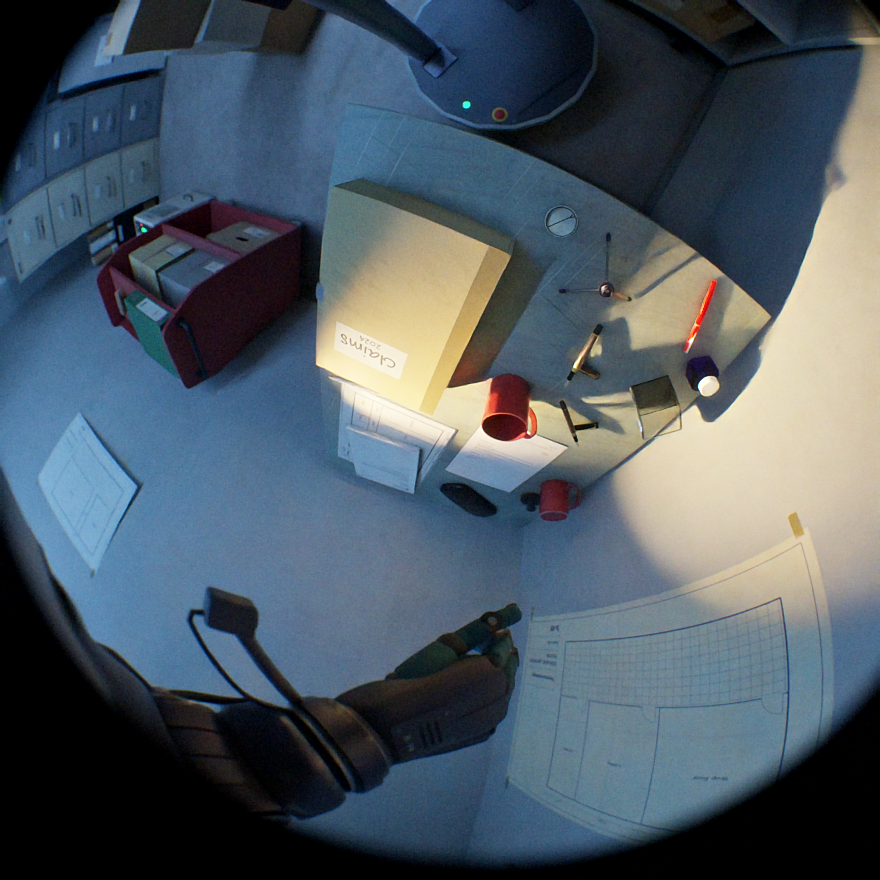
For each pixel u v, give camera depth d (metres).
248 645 0.063
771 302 0.402
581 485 0.777
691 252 0.358
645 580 0.441
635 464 0.653
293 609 0.565
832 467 0.205
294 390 1.113
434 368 0.472
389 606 0.695
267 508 0.752
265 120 0.941
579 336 0.480
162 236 0.824
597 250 0.388
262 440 0.905
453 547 0.920
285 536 0.719
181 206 1.005
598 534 0.656
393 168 0.354
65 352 0.483
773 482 0.296
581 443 0.655
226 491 0.713
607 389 0.542
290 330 1.323
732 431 0.419
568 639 0.513
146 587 0.318
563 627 0.558
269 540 0.683
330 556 0.741
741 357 0.452
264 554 0.643
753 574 0.247
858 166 0.171
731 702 0.119
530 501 0.834
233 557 0.582
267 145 1.030
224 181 1.147
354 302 0.415
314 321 1.430
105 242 0.835
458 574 0.852
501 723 0.452
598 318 0.454
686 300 0.405
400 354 0.464
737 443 0.398
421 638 0.648
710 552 0.346
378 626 0.634
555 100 0.688
